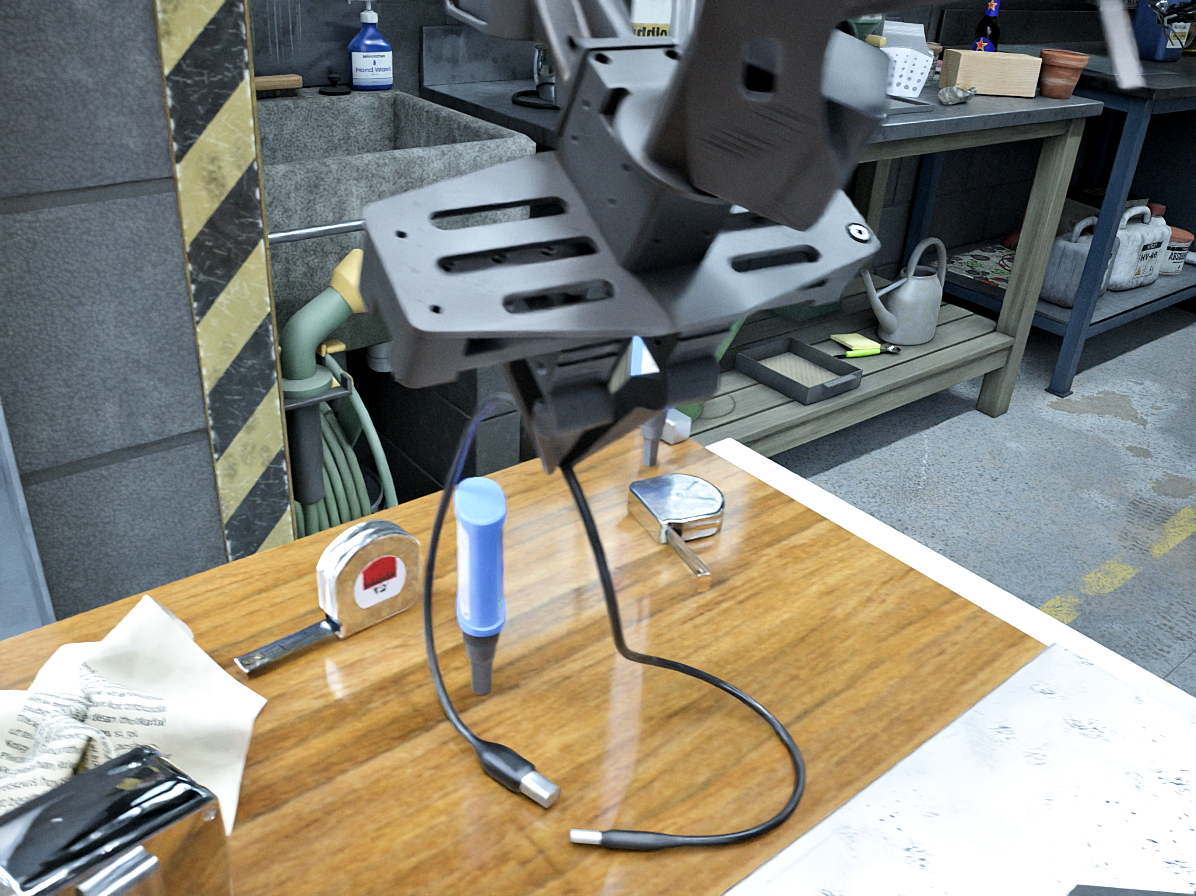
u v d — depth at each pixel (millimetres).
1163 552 2219
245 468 832
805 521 651
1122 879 399
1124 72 170
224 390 791
